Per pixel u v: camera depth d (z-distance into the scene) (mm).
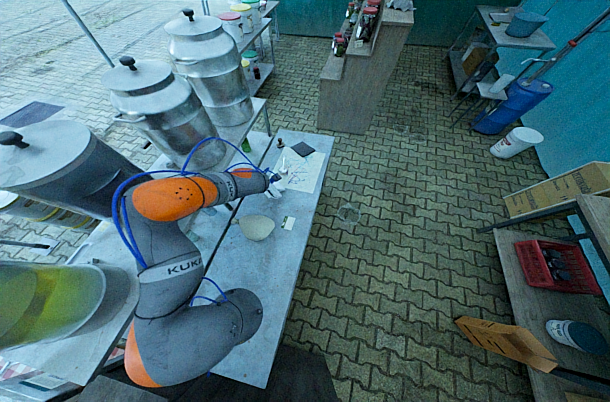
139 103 565
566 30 2336
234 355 720
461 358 1352
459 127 2605
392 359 1353
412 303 1534
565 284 1408
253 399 737
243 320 627
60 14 5073
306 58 3665
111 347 559
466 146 2423
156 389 669
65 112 2871
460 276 1630
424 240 1799
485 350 1376
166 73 571
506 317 1476
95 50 3941
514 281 1432
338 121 2424
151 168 1300
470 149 2392
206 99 885
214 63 748
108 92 3136
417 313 1495
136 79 543
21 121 2776
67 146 410
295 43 4010
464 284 1598
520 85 2030
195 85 827
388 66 1731
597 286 1261
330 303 1536
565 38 2329
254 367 702
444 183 2130
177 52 719
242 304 693
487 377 1299
